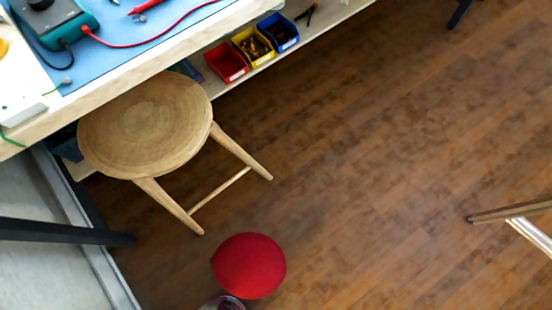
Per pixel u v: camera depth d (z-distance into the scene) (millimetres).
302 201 1143
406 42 1402
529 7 1432
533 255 1014
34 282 769
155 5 487
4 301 664
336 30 1461
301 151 1224
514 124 1204
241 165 1219
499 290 981
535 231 848
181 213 904
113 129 692
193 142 664
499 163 1146
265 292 811
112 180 1234
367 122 1254
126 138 680
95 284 967
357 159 1193
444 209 1094
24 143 434
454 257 1029
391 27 1444
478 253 1028
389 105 1278
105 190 1219
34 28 436
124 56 449
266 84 1366
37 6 444
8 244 786
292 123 1277
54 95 432
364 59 1381
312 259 1059
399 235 1070
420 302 984
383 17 1472
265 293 813
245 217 1134
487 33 1389
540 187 1100
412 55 1371
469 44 1372
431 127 1224
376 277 1022
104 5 496
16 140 422
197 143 663
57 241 780
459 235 1055
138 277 1078
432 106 1261
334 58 1396
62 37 447
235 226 1124
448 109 1251
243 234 889
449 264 1022
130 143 674
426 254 1039
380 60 1373
